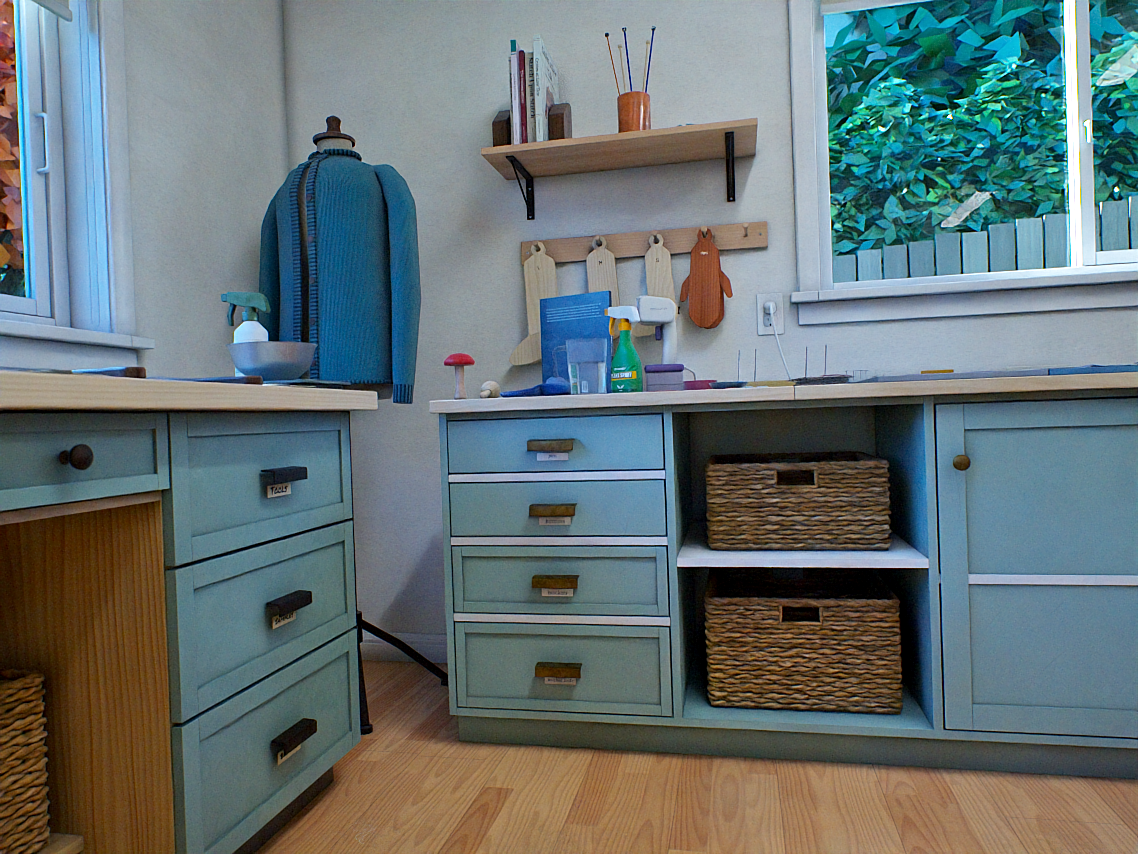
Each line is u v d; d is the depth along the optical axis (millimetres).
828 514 1654
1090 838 1304
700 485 2191
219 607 1195
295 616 1384
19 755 1063
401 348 1940
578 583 1688
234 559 1225
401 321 1942
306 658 1417
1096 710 1476
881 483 1633
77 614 1131
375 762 1692
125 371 984
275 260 2135
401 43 2383
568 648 1695
